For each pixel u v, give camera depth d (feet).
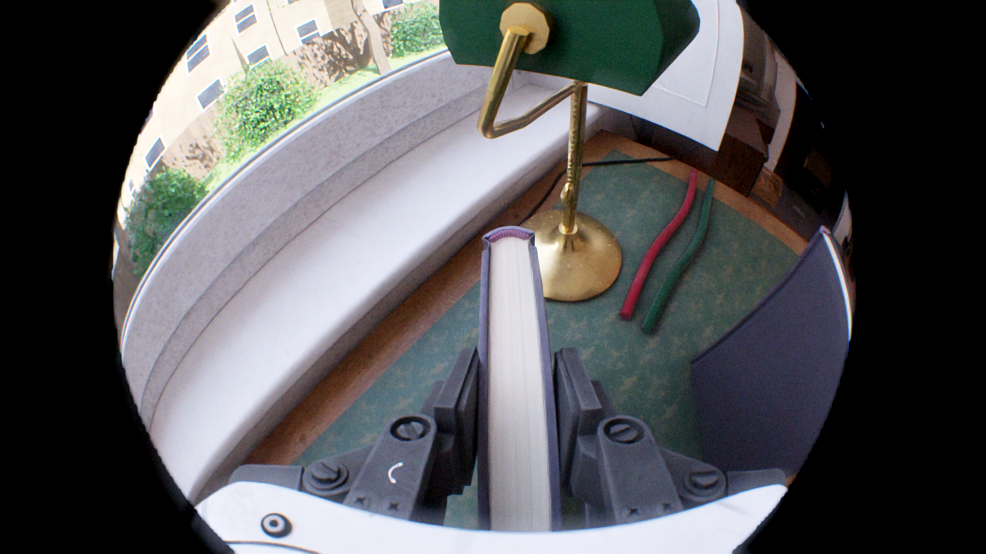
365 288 1.072
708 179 1.508
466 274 1.334
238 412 0.821
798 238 1.154
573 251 1.202
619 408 0.916
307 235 1.316
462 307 1.237
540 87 1.936
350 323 1.053
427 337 1.179
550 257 1.228
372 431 0.978
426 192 1.341
